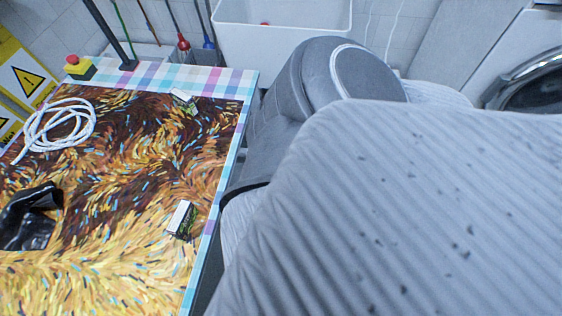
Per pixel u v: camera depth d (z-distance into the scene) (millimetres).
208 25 1686
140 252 652
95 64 1032
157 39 1792
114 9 1686
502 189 63
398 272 54
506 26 825
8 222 655
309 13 1384
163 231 679
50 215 707
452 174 66
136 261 641
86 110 904
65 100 919
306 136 79
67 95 944
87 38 1714
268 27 991
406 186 64
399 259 55
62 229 686
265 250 59
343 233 59
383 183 65
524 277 53
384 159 69
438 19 1326
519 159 68
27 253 655
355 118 77
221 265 1358
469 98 1058
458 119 76
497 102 1000
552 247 56
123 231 681
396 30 1536
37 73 1386
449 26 1201
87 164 789
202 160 791
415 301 51
